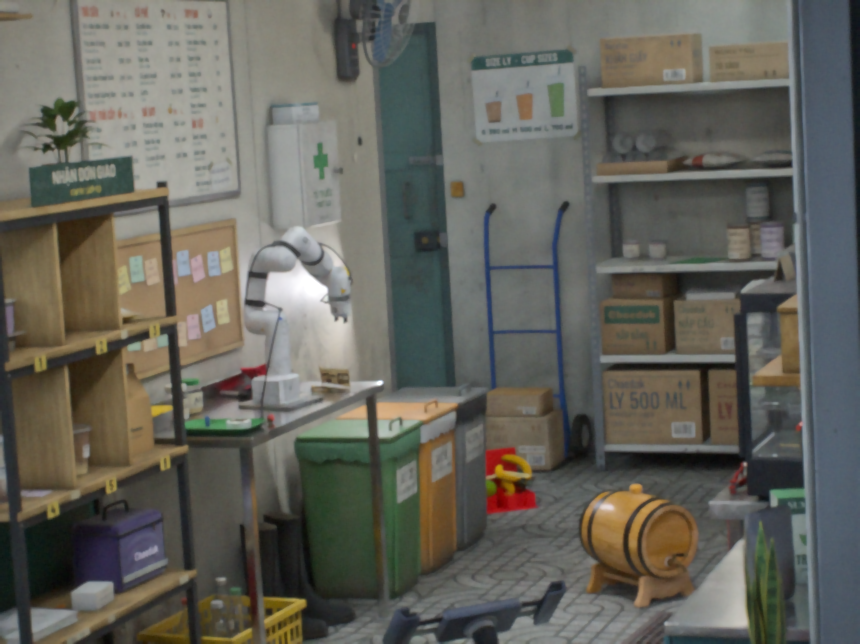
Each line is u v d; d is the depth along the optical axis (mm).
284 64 7174
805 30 2422
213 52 6635
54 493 5157
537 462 9151
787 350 3519
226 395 6612
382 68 9717
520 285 9579
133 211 6119
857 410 2461
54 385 5183
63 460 5203
